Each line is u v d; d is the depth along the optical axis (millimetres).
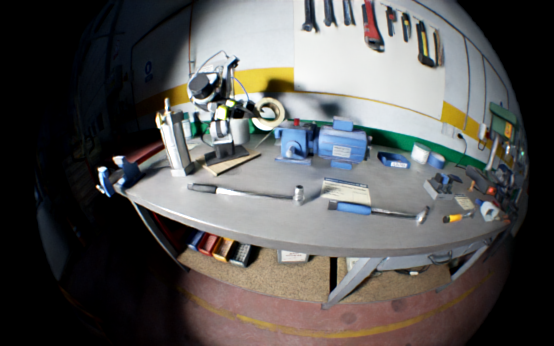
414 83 529
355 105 723
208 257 907
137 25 458
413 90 553
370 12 359
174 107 936
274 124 403
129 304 516
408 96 583
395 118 691
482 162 514
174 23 539
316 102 767
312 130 504
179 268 987
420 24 270
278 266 883
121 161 404
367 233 303
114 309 368
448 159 674
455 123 533
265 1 465
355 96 697
